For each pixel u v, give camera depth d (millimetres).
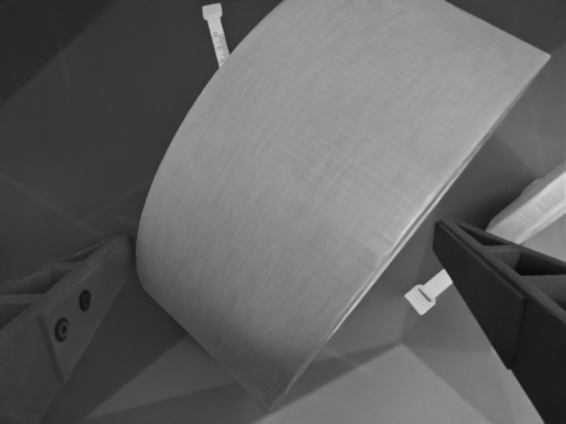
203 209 85
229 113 82
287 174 77
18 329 61
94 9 264
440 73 78
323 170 75
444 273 191
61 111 241
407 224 70
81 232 215
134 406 185
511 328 67
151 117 234
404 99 76
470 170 206
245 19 250
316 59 81
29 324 64
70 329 73
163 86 240
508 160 206
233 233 82
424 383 177
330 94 78
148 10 260
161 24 255
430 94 76
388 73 78
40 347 66
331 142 76
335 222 74
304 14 85
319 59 81
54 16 265
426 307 185
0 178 230
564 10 231
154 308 198
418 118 74
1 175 231
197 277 91
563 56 222
